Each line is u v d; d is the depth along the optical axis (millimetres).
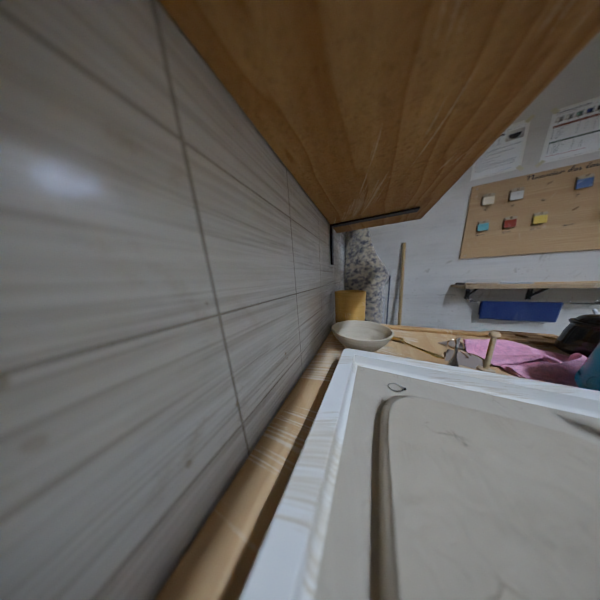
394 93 128
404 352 348
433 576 73
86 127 64
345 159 198
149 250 83
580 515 89
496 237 952
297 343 269
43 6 55
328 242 445
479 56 108
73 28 60
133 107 76
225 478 136
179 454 101
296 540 84
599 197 771
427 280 1162
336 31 94
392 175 235
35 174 54
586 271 849
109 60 69
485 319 1077
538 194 846
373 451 140
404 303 1266
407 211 365
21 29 51
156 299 87
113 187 71
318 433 141
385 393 207
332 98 129
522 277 954
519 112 148
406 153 193
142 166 80
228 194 128
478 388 205
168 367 93
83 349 65
